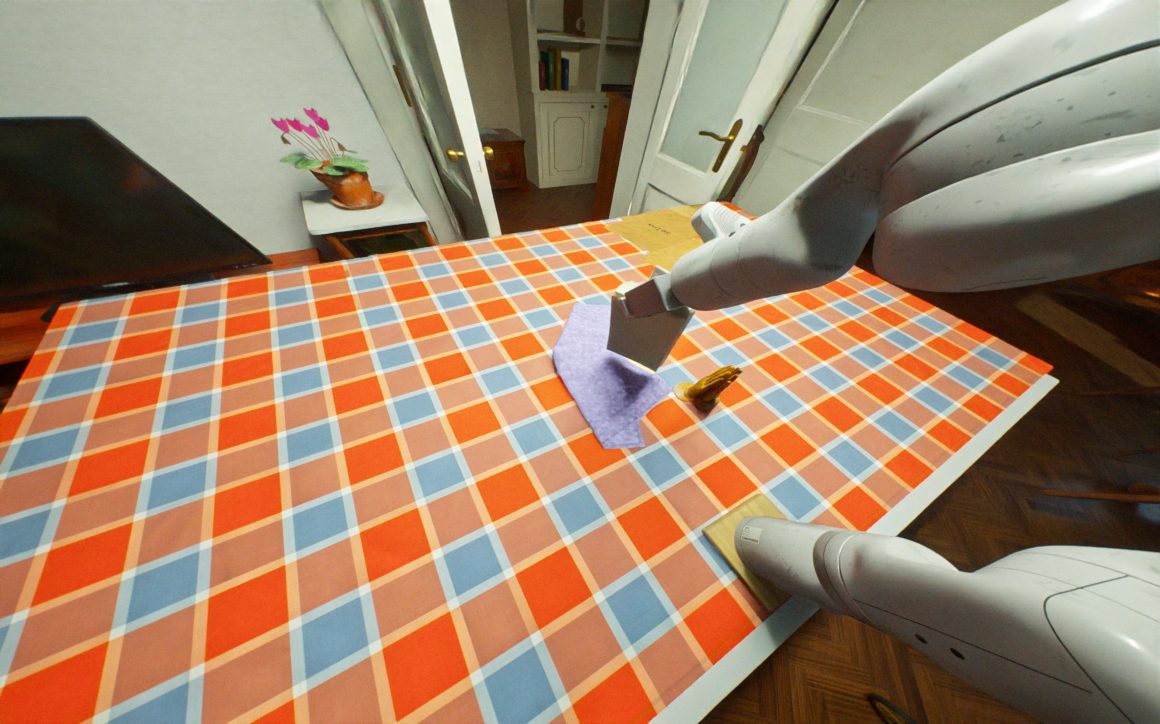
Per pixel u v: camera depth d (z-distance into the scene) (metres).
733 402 0.550
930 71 1.052
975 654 0.164
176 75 0.685
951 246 0.093
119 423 0.434
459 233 1.361
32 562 0.330
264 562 0.347
